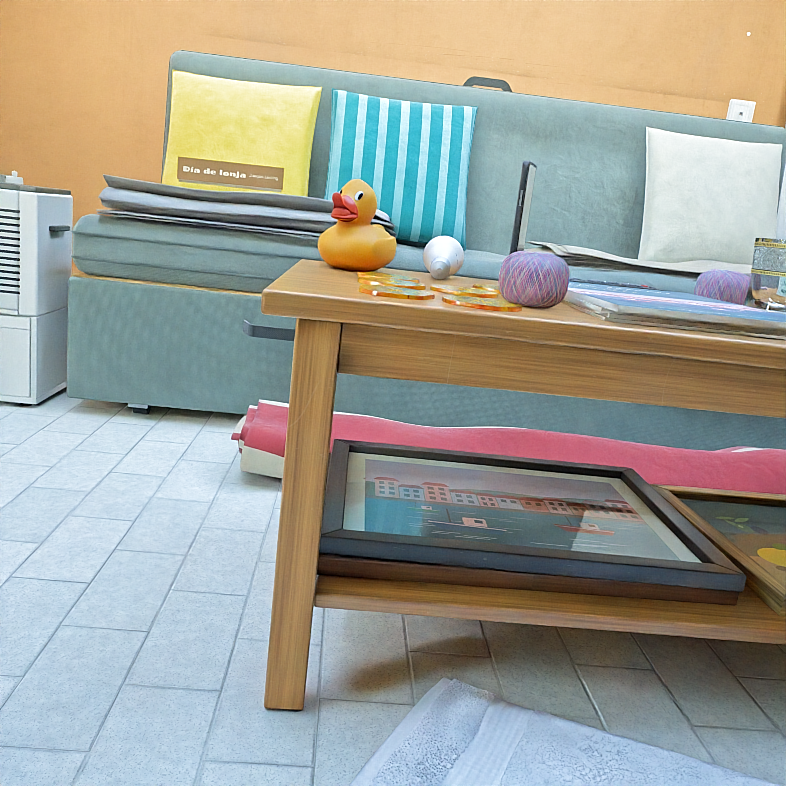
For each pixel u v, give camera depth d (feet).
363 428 4.546
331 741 2.353
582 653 3.022
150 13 7.538
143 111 7.747
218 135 6.685
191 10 7.547
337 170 6.814
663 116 7.370
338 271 3.062
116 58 7.620
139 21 7.550
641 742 2.420
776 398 2.318
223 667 2.664
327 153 7.228
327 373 2.203
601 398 2.294
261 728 2.375
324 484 2.285
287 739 2.339
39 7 7.483
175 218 5.083
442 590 2.497
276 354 5.346
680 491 3.619
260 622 2.979
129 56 7.621
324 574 2.502
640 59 7.835
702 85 7.922
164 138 7.254
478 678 2.773
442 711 2.468
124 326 5.254
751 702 2.819
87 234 5.086
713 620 2.504
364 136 6.782
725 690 2.878
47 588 3.049
